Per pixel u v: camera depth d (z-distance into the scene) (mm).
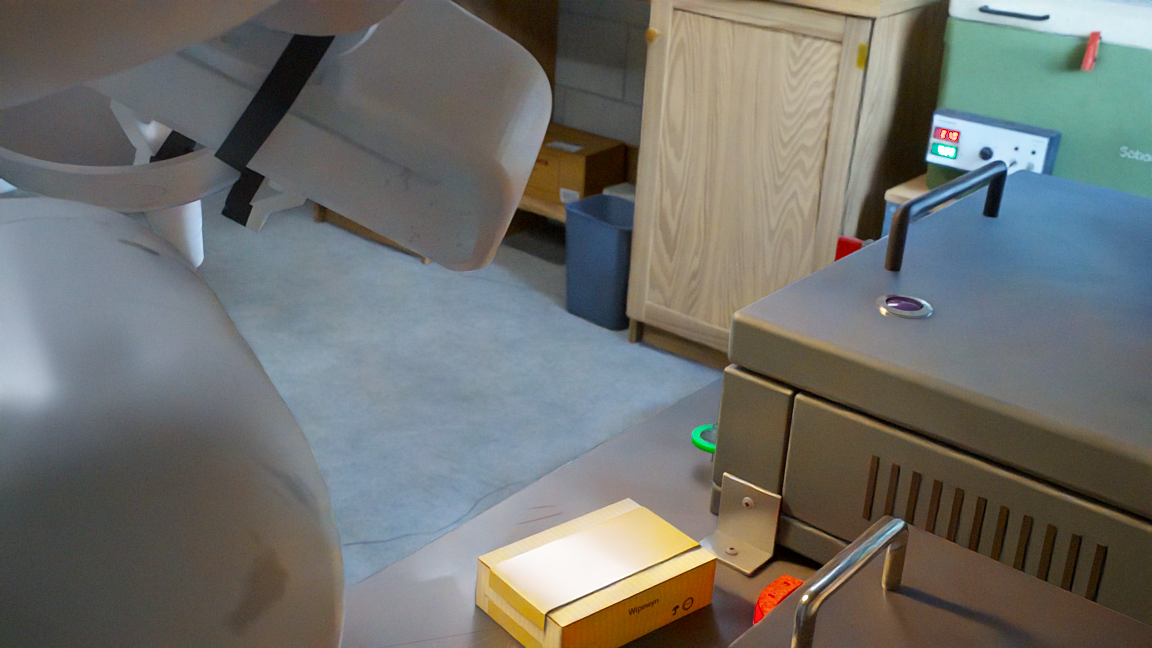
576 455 2640
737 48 2727
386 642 702
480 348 3067
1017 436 678
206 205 3825
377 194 444
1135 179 2374
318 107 423
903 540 579
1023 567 697
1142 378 719
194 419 271
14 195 3788
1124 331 777
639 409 2839
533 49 3609
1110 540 664
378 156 431
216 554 262
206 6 256
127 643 257
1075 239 920
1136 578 662
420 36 416
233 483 267
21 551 249
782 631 557
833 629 560
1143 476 645
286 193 470
